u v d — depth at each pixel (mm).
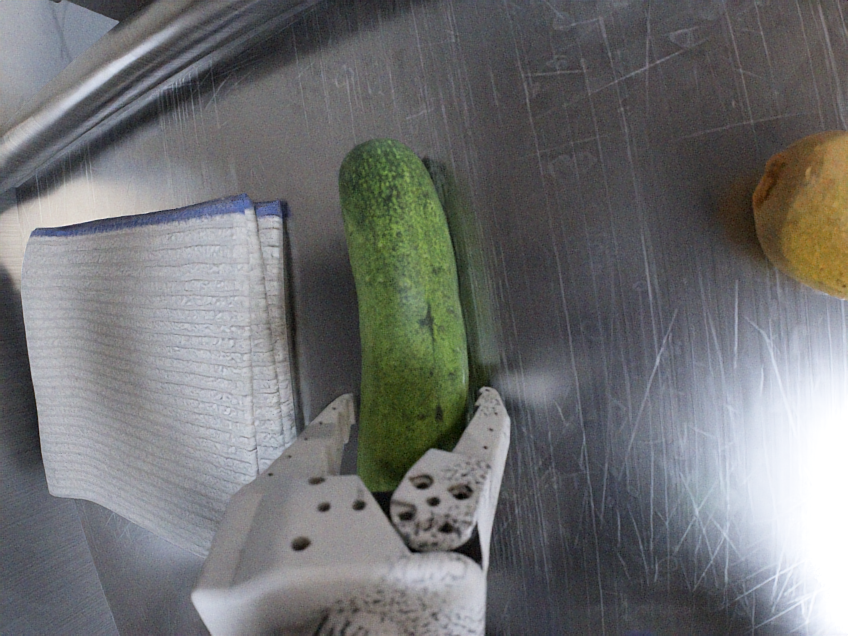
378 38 191
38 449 332
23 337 333
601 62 157
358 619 89
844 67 124
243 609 90
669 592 168
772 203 117
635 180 158
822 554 143
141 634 340
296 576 87
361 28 193
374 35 191
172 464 256
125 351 263
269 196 224
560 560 186
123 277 254
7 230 328
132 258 250
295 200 218
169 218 239
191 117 240
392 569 87
